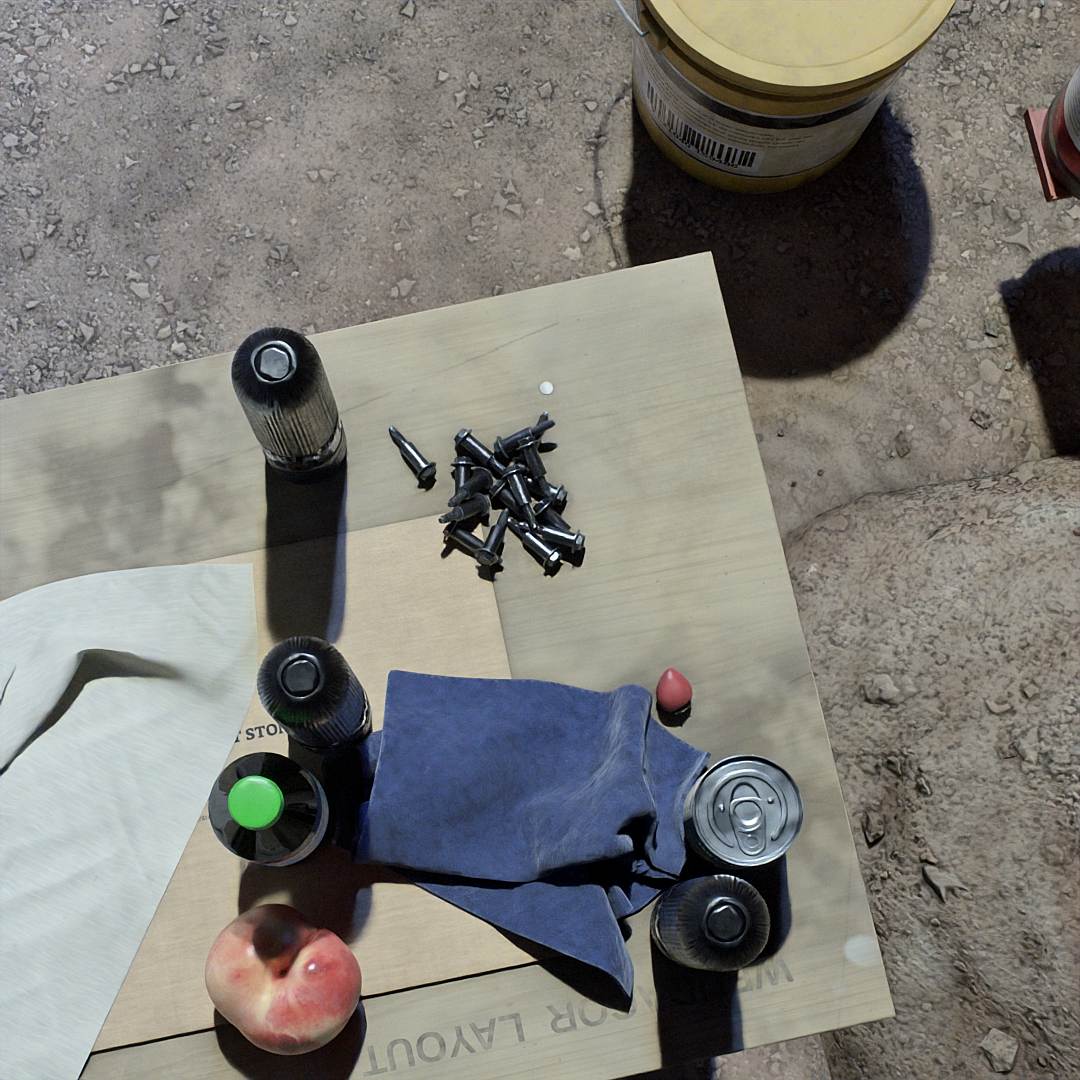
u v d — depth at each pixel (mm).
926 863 2044
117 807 1423
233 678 1436
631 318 1484
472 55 2360
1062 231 2329
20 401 1473
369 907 1415
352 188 2334
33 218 2328
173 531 1459
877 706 2100
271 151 2341
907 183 2337
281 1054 1353
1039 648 2025
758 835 1329
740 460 1468
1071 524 2142
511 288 2317
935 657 2077
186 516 1461
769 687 1443
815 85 1962
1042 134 2107
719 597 1453
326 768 1390
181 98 2351
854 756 2116
